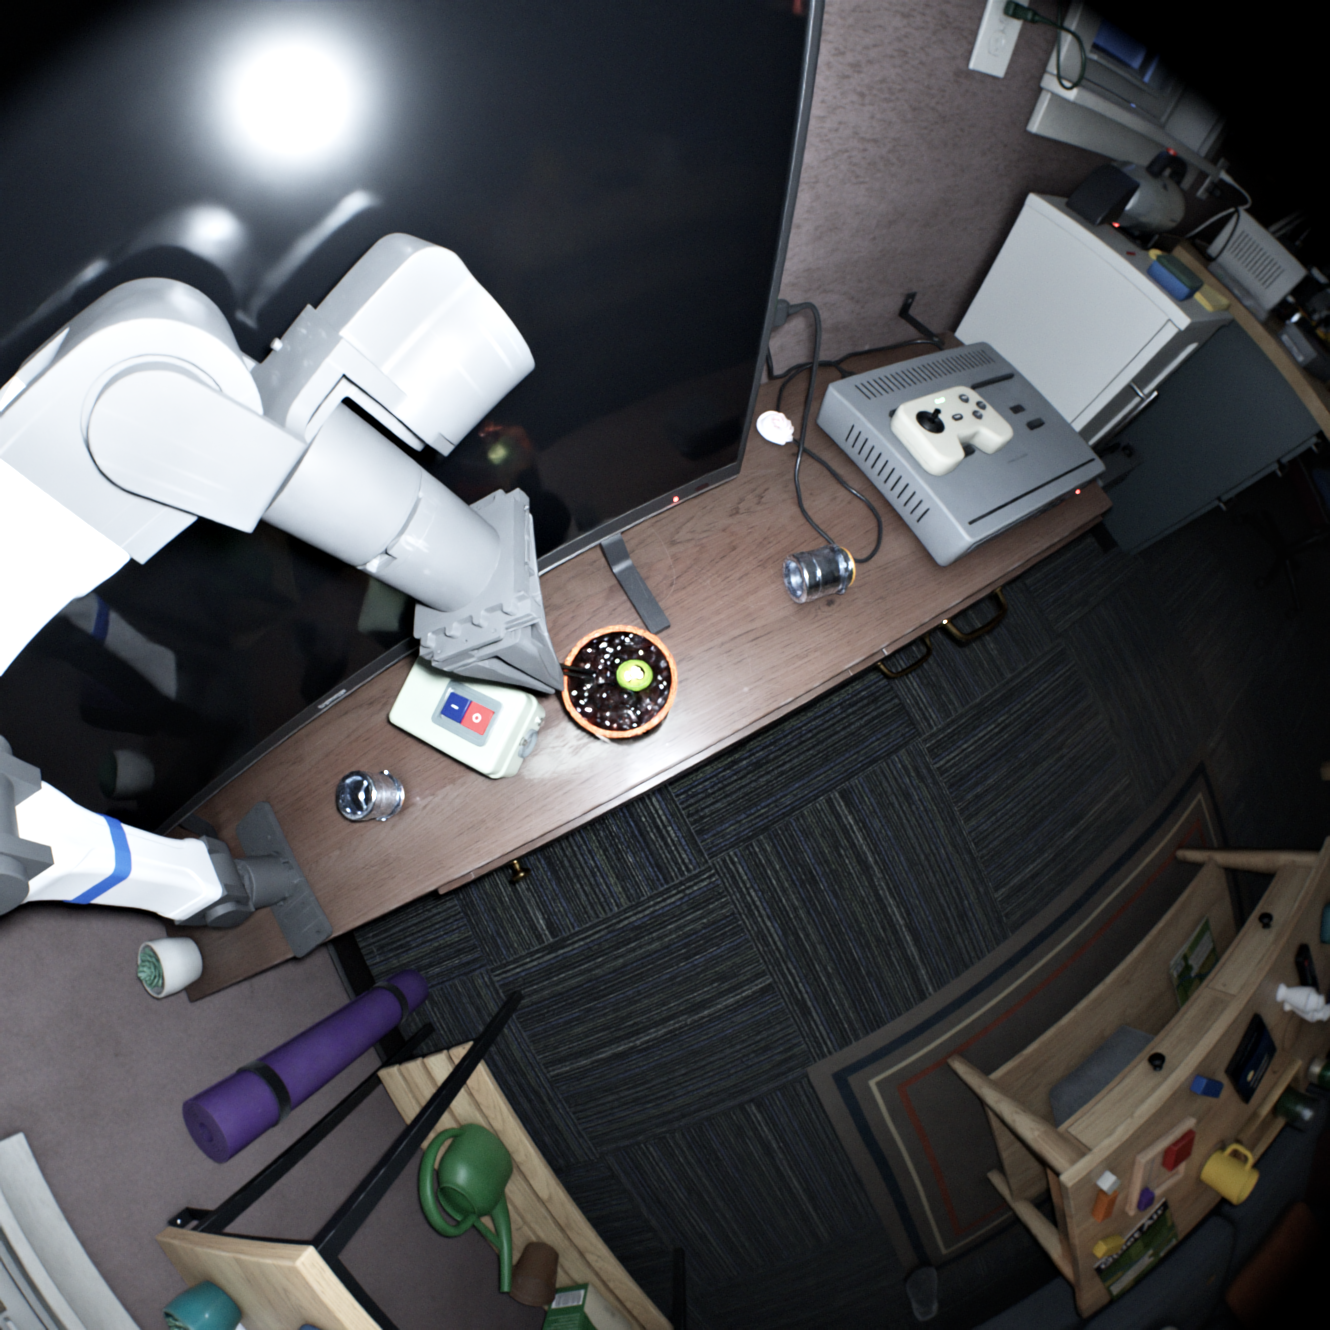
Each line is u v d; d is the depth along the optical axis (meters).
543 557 0.356
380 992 0.825
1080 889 0.732
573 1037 0.891
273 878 0.402
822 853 0.868
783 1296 0.673
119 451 0.062
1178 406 0.408
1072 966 0.706
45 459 0.051
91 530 0.072
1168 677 0.736
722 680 0.398
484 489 0.255
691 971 0.875
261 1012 0.655
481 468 0.237
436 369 0.111
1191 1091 0.264
